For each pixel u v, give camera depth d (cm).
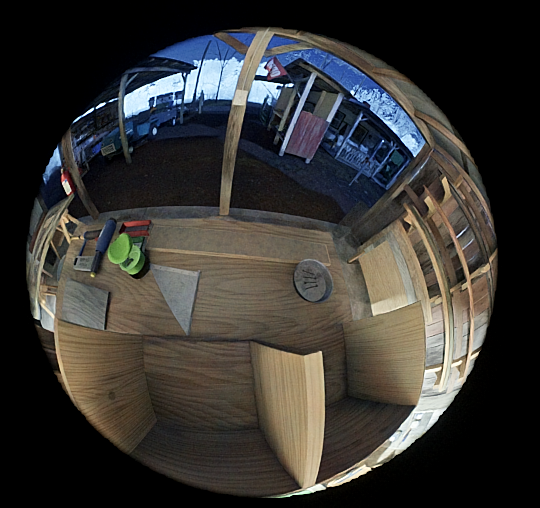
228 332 36.1
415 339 16.9
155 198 145.0
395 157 210.4
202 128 297.0
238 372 30.7
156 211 136.6
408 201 105.9
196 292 38.2
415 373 12.8
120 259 24.6
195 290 37.1
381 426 8.2
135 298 32.3
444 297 46.8
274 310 41.9
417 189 88.0
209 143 241.2
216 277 42.1
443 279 53.6
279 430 11.8
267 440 15.7
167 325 32.4
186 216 142.9
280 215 174.8
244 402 26.7
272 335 38.4
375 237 150.1
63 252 65.9
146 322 30.7
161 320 32.4
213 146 235.4
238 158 225.2
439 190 56.3
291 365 12.2
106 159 138.2
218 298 39.6
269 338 36.8
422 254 94.8
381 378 22.1
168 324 32.6
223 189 124.4
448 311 41.5
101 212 114.3
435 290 74.1
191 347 30.8
